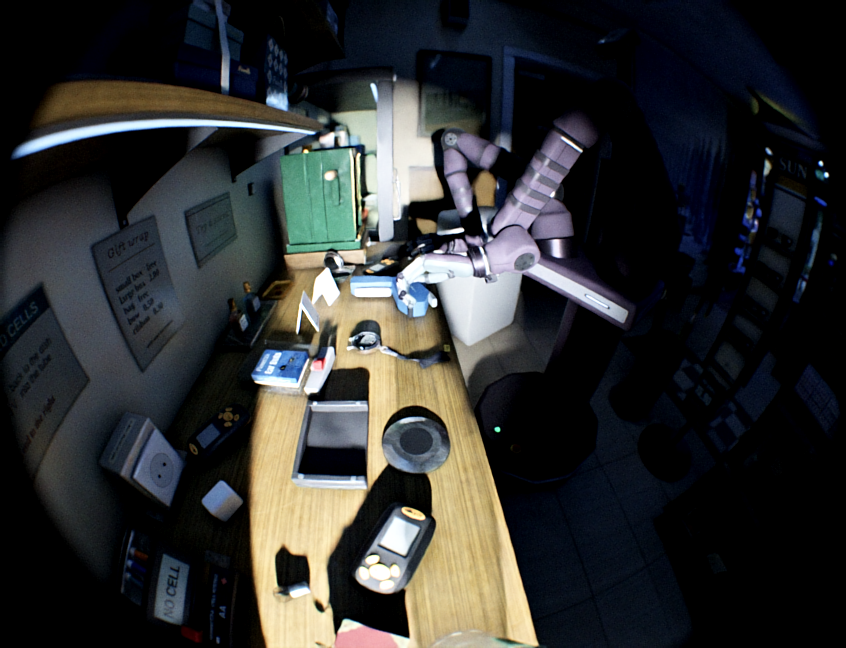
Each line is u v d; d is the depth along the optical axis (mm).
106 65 102
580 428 1076
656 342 1346
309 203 829
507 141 1852
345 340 593
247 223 697
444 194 2026
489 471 344
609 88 318
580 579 645
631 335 2091
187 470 281
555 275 739
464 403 455
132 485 163
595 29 1312
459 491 319
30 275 81
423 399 462
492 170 838
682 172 2019
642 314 590
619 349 1934
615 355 1874
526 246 502
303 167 768
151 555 111
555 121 405
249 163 579
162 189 335
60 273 134
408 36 1393
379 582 193
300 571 205
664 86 1542
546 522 914
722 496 597
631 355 1862
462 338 1972
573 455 961
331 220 867
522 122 1920
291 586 177
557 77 1711
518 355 1913
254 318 643
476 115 1738
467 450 376
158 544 129
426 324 653
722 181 2061
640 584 523
